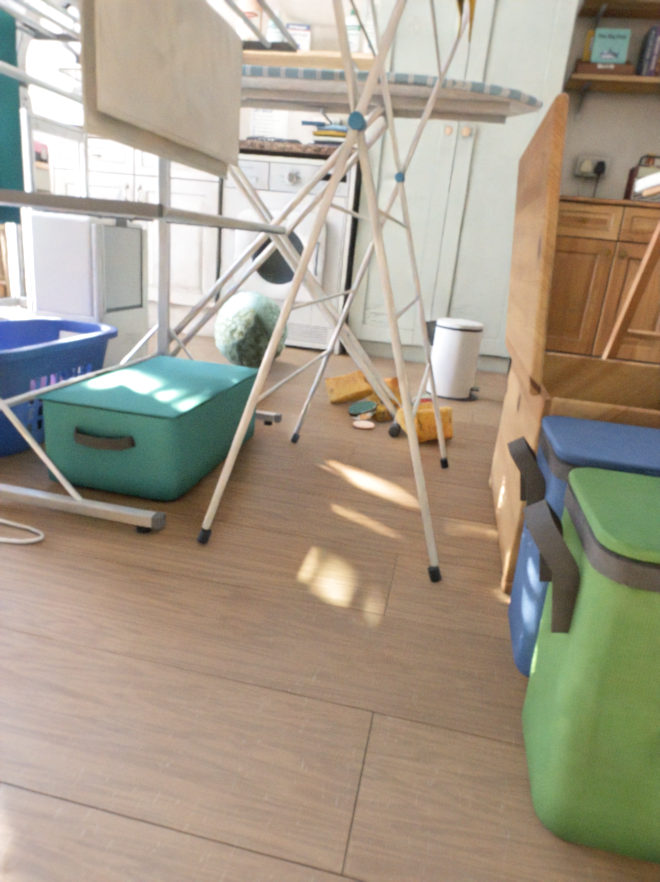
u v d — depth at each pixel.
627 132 2.888
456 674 0.751
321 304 1.752
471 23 0.991
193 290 2.944
